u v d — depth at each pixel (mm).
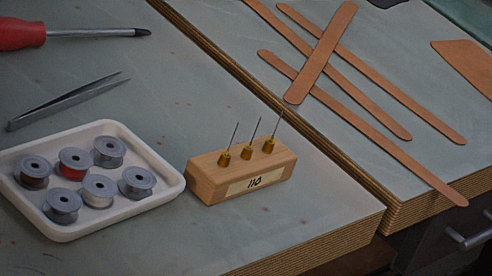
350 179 977
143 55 1033
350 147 1018
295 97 1051
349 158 1005
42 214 786
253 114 1012
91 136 895
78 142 885
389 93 1121
